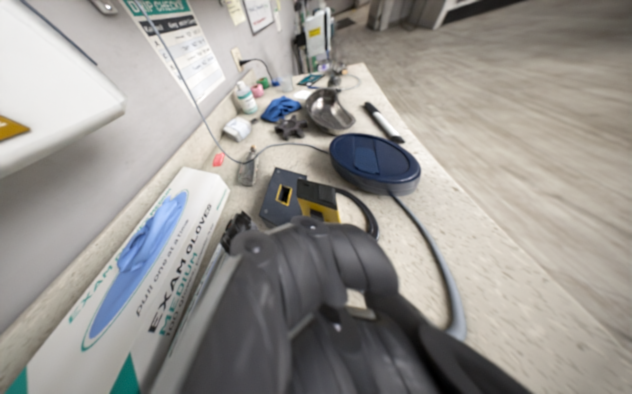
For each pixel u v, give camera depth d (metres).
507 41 1.698
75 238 0.250
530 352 0.161
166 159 0.360
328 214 0.127
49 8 0.245
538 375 0.157
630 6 1.630
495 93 1.291
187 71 0.429
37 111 0.109
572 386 0.155
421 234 0.203
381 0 2.966
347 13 5.747
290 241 0.076
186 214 0.256
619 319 0.672
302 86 0.599
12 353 0.216
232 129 0.462
